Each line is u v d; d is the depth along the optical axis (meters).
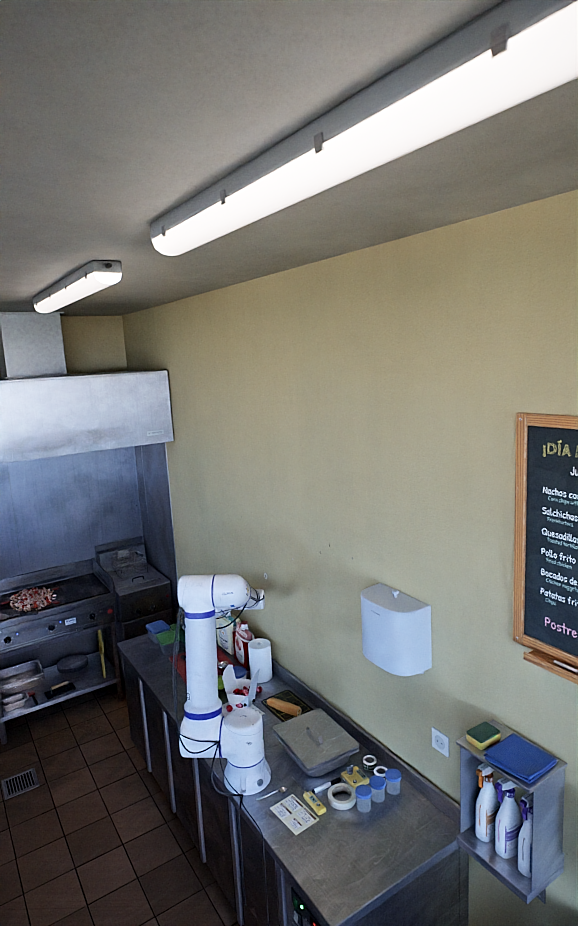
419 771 2.348
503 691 1.927
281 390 2.840
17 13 0.629
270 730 2.761
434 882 2.059
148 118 0.919
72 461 4.669
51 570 4.655
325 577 2.736
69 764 3.852
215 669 2.424
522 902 1.982
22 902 2.876
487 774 1.882
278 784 2.412
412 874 1.980
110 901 2.855
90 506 4.791
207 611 2.401
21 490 4.486
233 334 3.177
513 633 1.833
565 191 1.514
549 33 0.615
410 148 0.872
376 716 2.544
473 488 1.918
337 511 2.582
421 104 0.771
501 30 0.650
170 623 4.602
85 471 4.735
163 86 0.815
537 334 1.649
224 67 0.771
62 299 2.679
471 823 1.974
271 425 2.966
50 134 0.962
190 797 2.914
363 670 2.579
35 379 3.576
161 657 3.495
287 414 2.823
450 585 2.065
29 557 4.575
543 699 1.799
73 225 1.596
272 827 2.194
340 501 2.553
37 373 4.114
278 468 2.965
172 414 4.101
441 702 2.185
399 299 2.086
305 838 2.136
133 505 4.991
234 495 3.438
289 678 3.112
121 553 4.848
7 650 4.020
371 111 0.840
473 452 1.898
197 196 1.341
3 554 4.468
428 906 2.056
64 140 0.991
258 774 2.384
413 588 2.230
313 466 2.694
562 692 1.738
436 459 2.039
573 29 0.595
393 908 1.951
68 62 0.737
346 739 2.542
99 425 3.820
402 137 0.833
